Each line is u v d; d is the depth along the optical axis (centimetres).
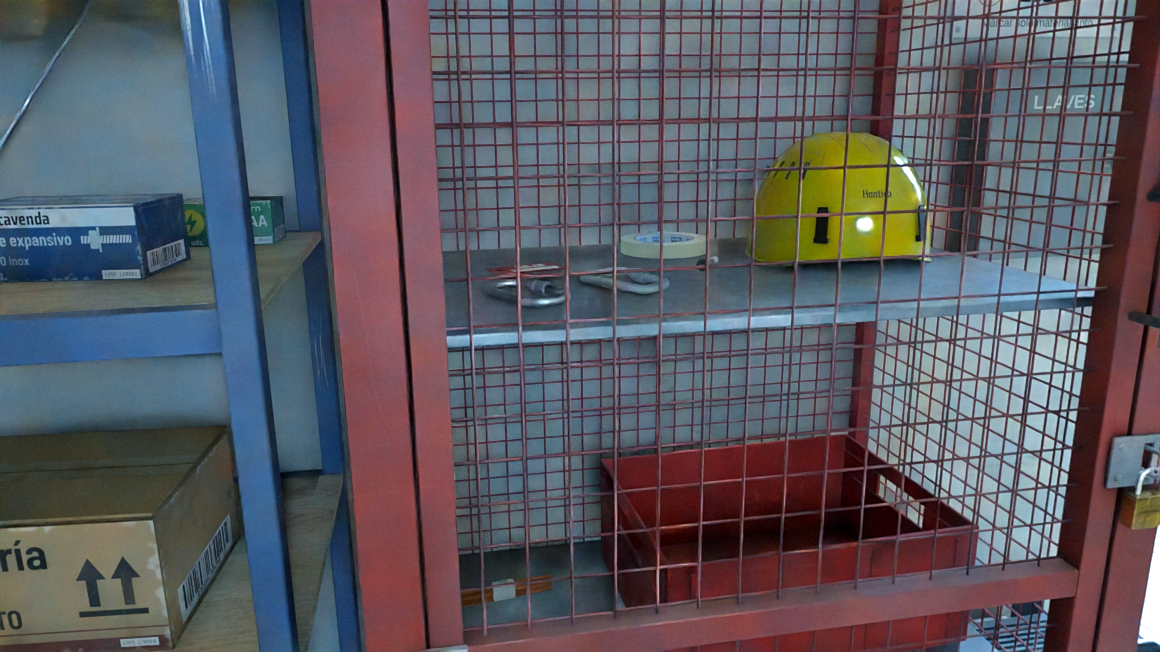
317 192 108.0
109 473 84.0
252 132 109.8
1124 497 77.5
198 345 65.6
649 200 121.7
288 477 116.5
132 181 108.7
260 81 108.5
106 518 75.3
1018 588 78.9
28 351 63.5
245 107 108.9
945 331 135.8
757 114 64.7
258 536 69.5
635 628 72.4
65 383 113.3
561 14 60.3
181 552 81.9
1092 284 138.7
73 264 77.2
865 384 130.4
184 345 65.4
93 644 78.1
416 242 61.0
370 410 63.2
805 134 123.5
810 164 94.0
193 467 86.2
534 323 65.8
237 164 62.3
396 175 63.7
